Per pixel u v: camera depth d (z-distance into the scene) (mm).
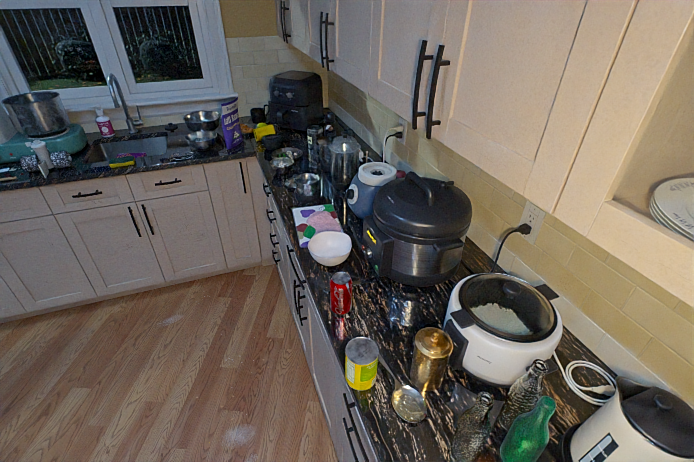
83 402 1769
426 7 813
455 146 799
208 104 2369
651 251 461
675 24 393
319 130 1974
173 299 2329
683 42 395
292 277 1789
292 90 2084
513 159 648
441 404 831
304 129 2197
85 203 1871
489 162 707
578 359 930
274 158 1888
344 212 1498
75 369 1916
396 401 832
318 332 1317
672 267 442
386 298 1102
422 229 1003
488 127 702
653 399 597
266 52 2329
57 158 1777
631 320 833
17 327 2141
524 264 1115
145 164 1866
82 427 1672
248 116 2498
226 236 2266
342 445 1316
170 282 2419
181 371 1908
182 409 1742
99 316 2212
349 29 1240
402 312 1057
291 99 2117
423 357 792
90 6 1942
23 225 1825
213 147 2051
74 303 2260
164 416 1714
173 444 1613
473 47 699
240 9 2160
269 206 2123
